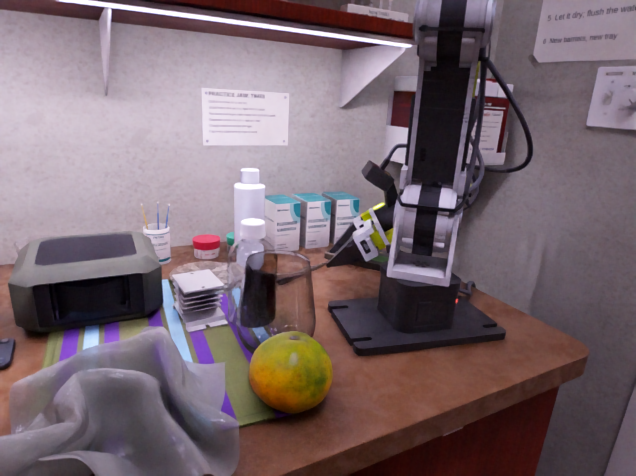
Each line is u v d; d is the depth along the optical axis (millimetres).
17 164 672
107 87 667
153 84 730
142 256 547
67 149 699
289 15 558
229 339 523
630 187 837
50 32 643
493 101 1091
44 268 494
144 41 705
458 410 438
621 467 894
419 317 542
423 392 453
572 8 895
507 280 1111
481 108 540
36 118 666
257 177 693
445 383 470
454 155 519
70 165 708
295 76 845
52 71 658
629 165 834
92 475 332
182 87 754
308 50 842
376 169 645
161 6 497
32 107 660
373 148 983
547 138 976
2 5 573
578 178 924
